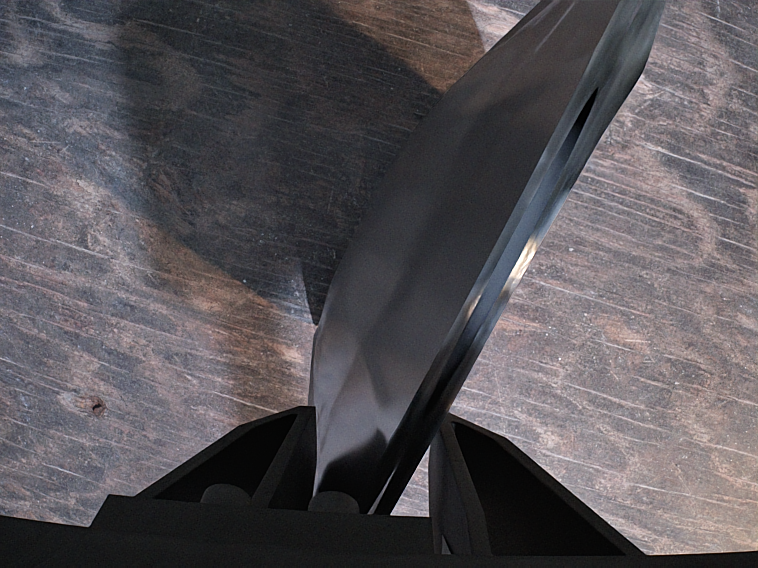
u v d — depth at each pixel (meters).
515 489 0.080
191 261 0.267
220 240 0.266
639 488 0.275
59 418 0.275
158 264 0.268
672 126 0.260
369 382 0.094
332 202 0.265
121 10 0.258
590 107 0.068
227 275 0.268
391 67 0.259
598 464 0.274
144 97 0.261
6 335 0.271
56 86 0.261
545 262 0.266
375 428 0.079
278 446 0.090
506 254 0.077
